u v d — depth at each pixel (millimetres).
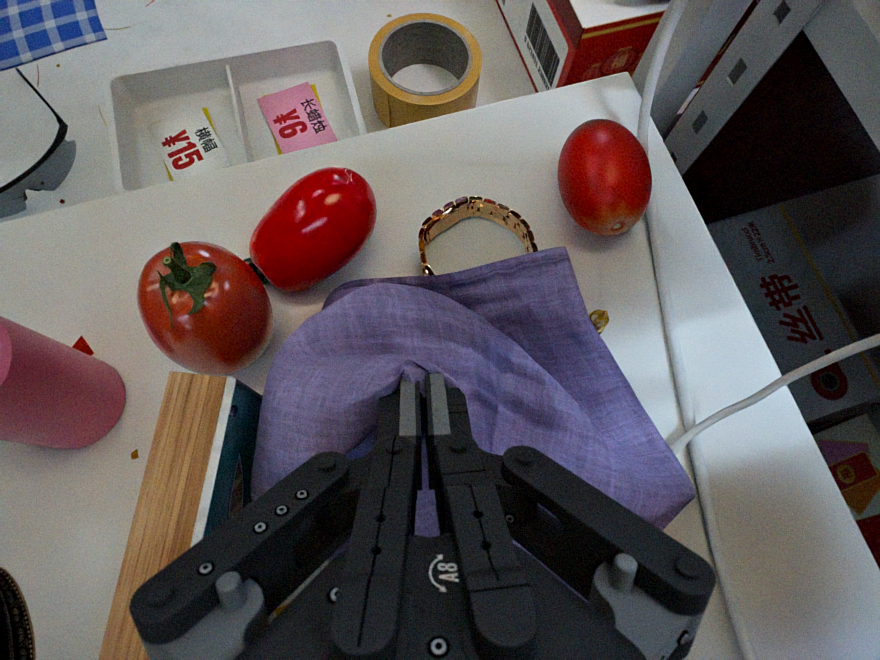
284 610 111
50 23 514
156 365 287
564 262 263
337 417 185
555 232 321
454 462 147
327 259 269
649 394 296
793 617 267
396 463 147
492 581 106
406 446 153
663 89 350
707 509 274
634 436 279
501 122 342
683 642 118
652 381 298
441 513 157
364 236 272
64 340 288
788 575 272
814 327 542
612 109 349
